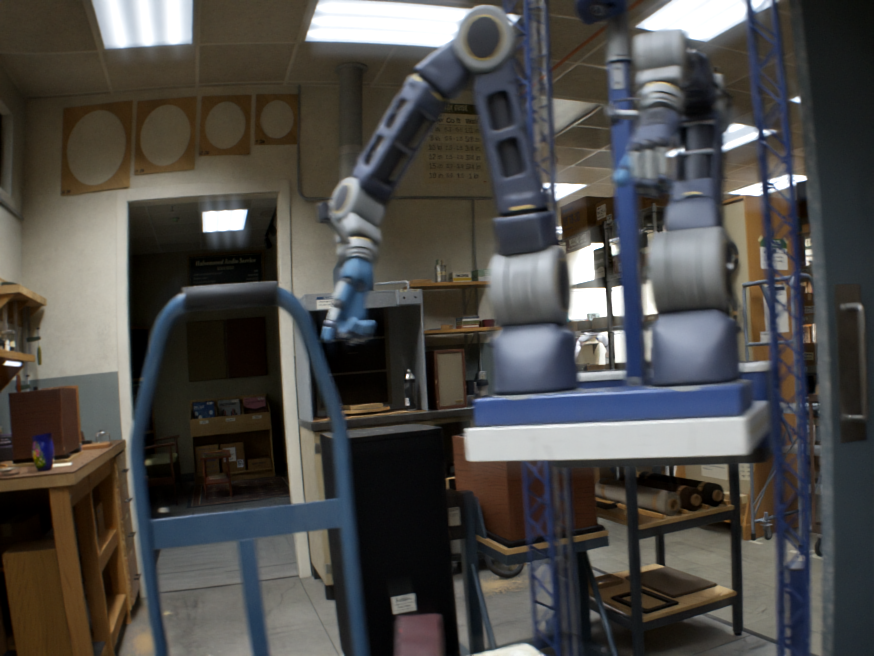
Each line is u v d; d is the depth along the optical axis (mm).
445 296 5017
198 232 8284
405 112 1153
